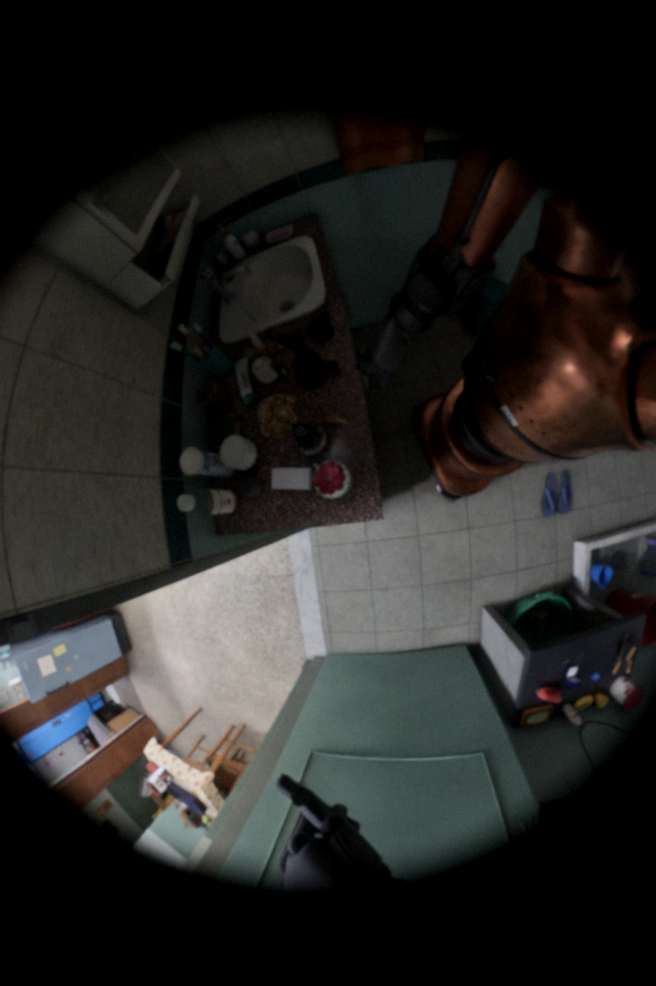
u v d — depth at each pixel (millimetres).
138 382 375
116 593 299
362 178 374
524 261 175
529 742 436
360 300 1015
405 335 260
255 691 1510
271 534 900
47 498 206
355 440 483
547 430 263
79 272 194
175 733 1331
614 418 154
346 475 440
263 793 422
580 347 152
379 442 1235
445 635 1118
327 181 386
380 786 419
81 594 234
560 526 921
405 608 1192
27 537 172
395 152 250
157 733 2096
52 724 1617
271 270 620
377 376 1231
